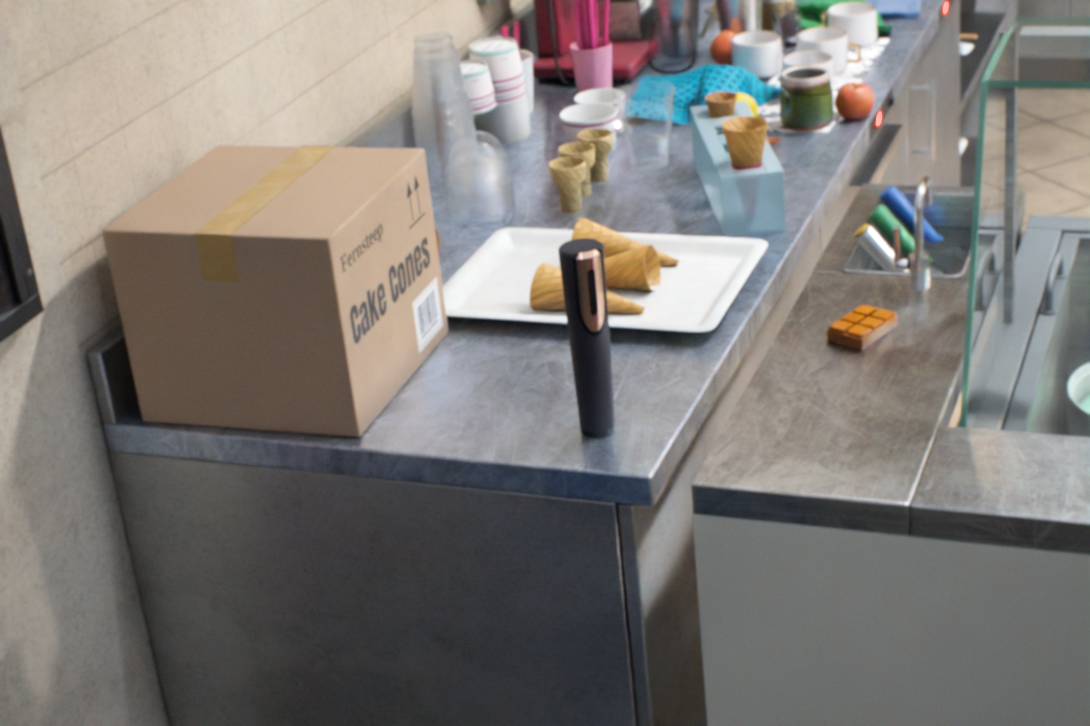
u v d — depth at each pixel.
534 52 3.578
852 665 2.096
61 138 2.237
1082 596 1.953
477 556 2.228
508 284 2.612
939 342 2.319
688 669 2.382
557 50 3.438
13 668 2.222
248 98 2.639
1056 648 1.992
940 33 3.820
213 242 2.185
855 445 2.106
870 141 3.100
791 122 3.055
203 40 2.517
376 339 2.273
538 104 3.339
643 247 2.526
